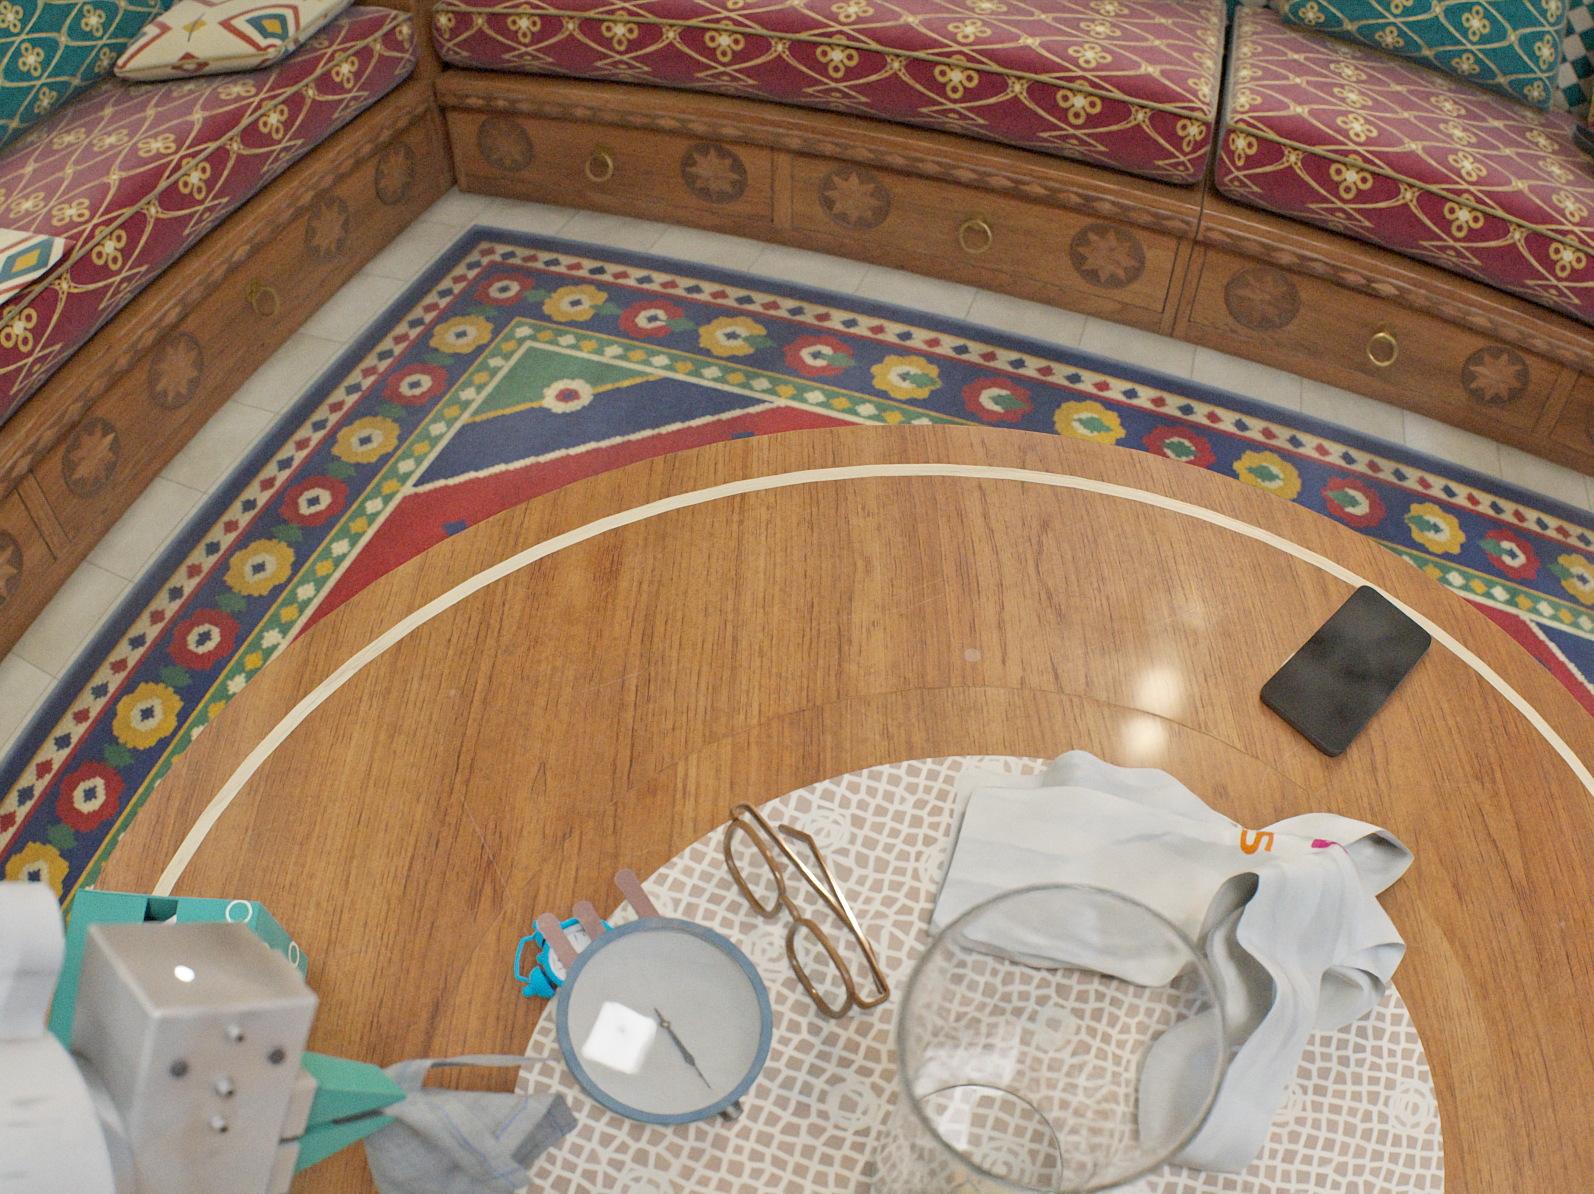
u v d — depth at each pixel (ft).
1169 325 6.219
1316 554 2.651
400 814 2.186
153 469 5.504
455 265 6.730
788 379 5.942
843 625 2.510
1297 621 2.512
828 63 5.767
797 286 6.510
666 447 5.598
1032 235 6.149
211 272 5.410
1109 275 6.140
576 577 2.600
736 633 2.495
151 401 5.346
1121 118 5.384
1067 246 6.113
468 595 2.564
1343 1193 1.554
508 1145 1.298
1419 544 5.199
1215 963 1.674
